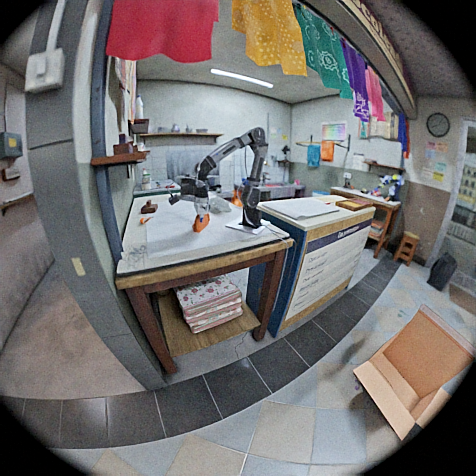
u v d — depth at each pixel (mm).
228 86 2651
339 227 864
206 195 692
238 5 343
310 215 812
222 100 2743
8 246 889
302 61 461
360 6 347
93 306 387
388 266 1647
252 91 2849
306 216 795
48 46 133
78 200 299
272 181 3852
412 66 711
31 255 1234
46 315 940
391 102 1214
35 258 1299
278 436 435
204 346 788
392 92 1002
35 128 200
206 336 850
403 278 1382
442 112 886
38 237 1421
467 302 692
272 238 693
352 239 1009
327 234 816
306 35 488
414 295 1104
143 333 651
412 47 499
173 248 608
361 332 931
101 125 402
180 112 2544
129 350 497
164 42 290
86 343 841
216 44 1366
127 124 1226
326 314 1165
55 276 1433
